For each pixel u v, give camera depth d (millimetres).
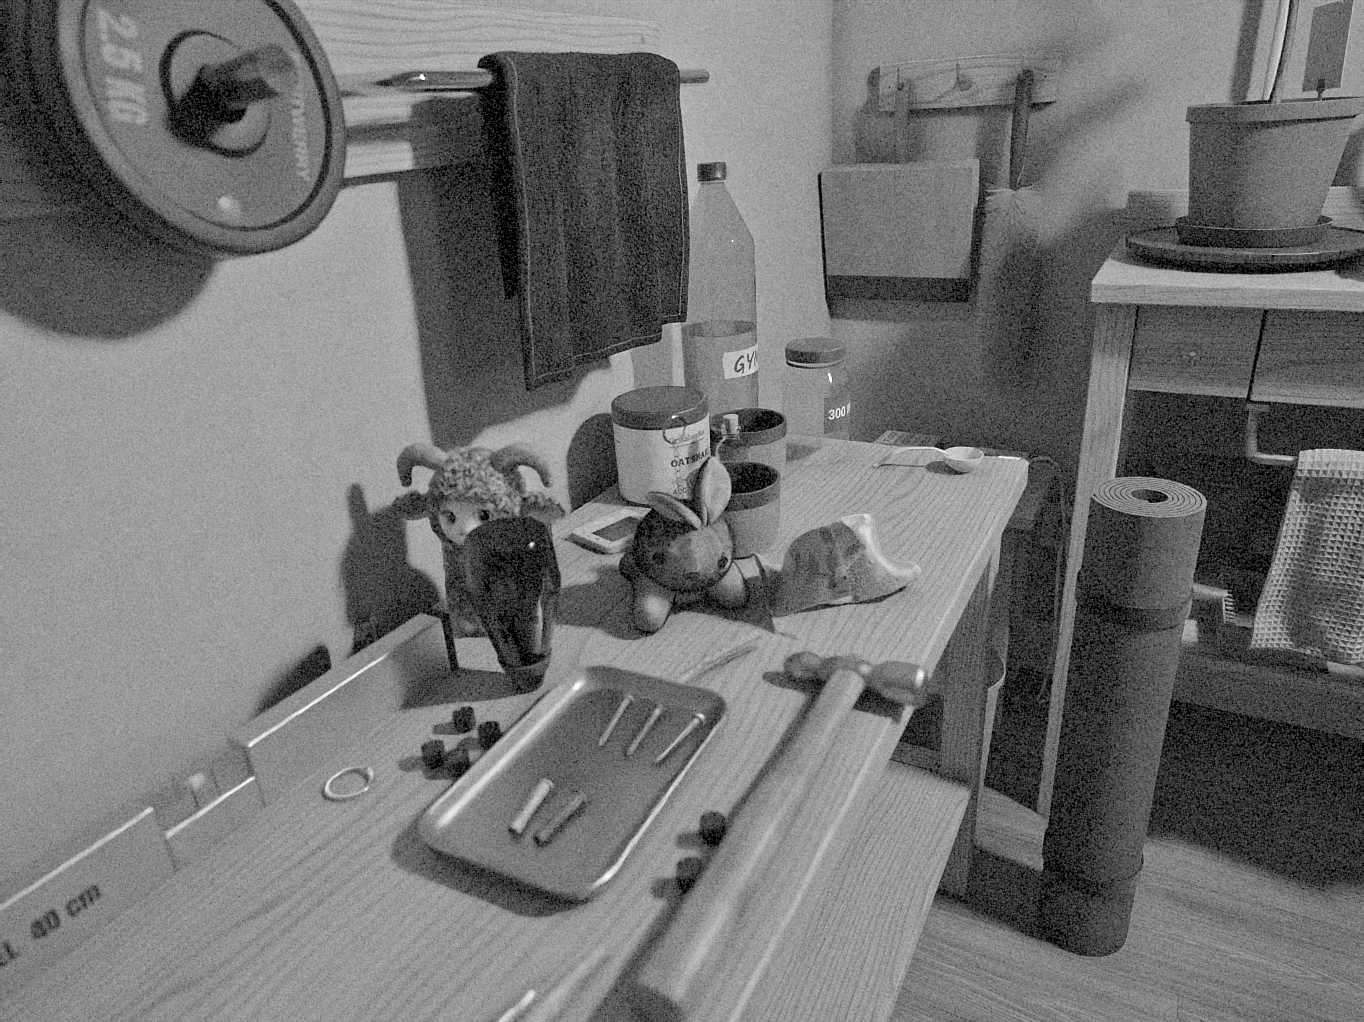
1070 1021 1088
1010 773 1485
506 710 670
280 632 708
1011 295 1445
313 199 572
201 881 535
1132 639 980
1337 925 1188
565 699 669
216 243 517
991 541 896
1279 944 1167
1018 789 1450
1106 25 1317
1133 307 1073
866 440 1740
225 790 565
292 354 682
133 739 616
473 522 715
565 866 524
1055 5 1336
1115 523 946
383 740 647
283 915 508
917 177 1449
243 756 575
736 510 838
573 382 1001
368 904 511
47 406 540
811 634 740
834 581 719
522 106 708
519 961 471
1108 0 1304
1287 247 1067
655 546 734
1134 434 1510
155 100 490
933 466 1053
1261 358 1040
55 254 532
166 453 607
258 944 491
